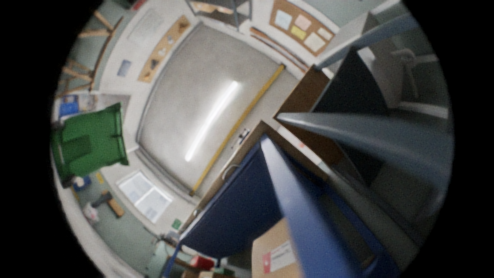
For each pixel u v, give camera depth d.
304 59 1.575
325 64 0.428
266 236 0.298
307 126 0.267
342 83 0.253
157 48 1.450
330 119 0.176
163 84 2.350
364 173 0.325
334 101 0.266
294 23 0.929
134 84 1.517
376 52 0.194
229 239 0.650
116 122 0.707
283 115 0.495
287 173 0.196
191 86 2.409
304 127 0.303
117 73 0.890
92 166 0.326
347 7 0.281
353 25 0.250
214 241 0.665
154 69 1.825
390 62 0.192
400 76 0.199
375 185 0.334
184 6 1.027
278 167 0.241
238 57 2.283
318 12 0.564
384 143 0.063
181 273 0.541
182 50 2.156
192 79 2.370
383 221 0.177
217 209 0.570
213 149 2.757
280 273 0.141
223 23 1.227
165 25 1.130
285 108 0.591
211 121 2.608
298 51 1.478
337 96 0.262
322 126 0.189
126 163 0.837
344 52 0.273
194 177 2.936
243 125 2.639
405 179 0.168
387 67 0.203
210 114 2.572
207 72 2.347
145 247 0.801
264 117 2.605
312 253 0.059
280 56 1.970
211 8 0.937
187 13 1.273
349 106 0.268
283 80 2.418
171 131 2.642
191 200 2.690
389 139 0.058
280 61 2.161
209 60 2.277
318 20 0.673
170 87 2.383
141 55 1.202
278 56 2.015
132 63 1.118
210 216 0.586
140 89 1.794
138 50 1.041
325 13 0.522
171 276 0.412
